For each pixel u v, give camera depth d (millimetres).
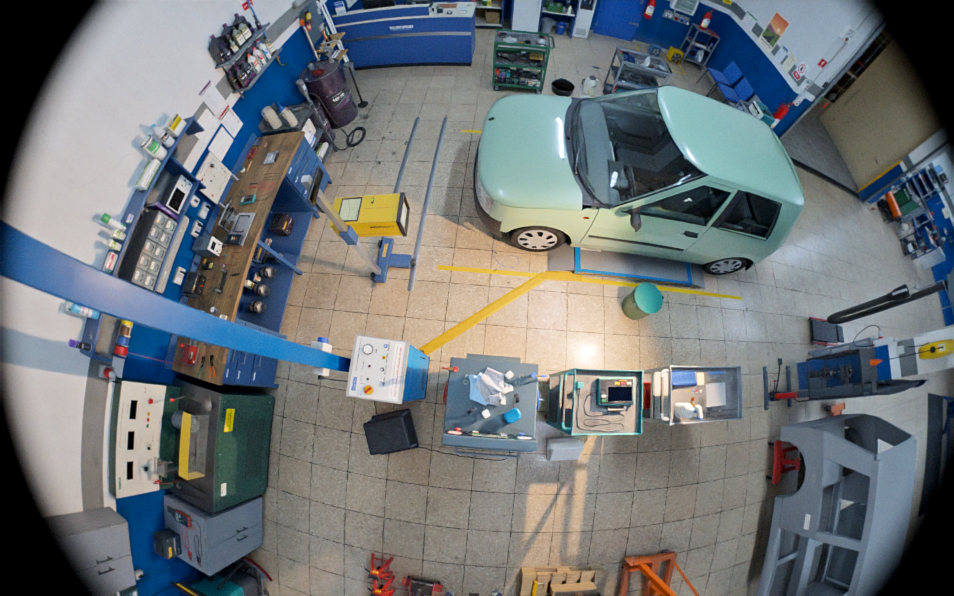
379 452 2216
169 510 1478
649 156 3025
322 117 3253
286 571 2100
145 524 1241
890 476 997
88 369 1048
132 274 1322
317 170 1584
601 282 3084
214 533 1557
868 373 1491
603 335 2919
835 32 1512
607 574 2192
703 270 3159
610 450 2588
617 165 2382
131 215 1251
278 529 2248
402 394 1853
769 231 2172
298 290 3014
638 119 2751
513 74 3935
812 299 3086
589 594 1924
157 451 1495
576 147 2487
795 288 3129
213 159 2046
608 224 2445
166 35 1104
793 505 1761
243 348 980
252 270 2904
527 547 2308
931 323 2995
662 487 2458
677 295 3058
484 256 3148
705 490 2421
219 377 1853
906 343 1259
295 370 2761
